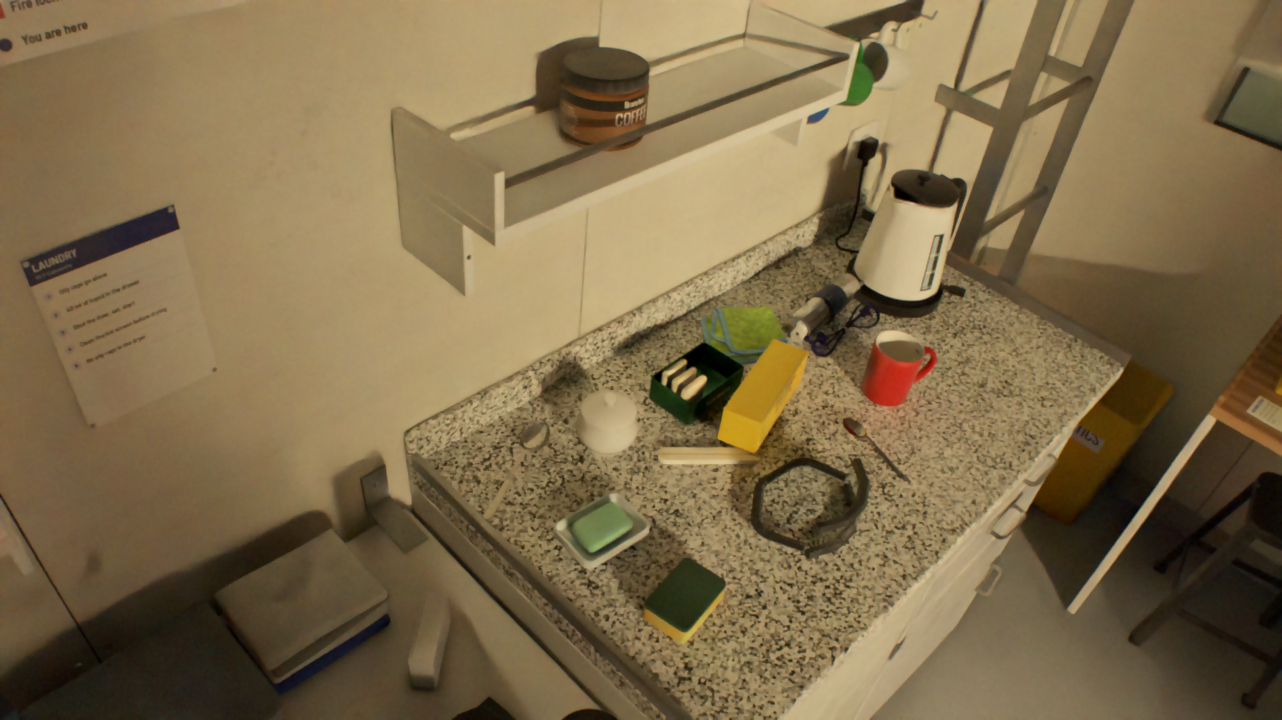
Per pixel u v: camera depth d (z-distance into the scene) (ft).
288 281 3.280
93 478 3.144
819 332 5.083
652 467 4.373
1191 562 7.881
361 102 3.067
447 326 4.008
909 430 4.635
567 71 3.300
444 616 3.698
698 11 3.962
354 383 3.807
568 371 4.760
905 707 6.767
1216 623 7.391
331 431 3.870
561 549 3.993
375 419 4.020
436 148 3.040
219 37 2.594
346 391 3.800
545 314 4.440
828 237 5.939
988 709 6.762
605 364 4.903
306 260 3.284
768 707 3.467
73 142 2.467
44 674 3.471
